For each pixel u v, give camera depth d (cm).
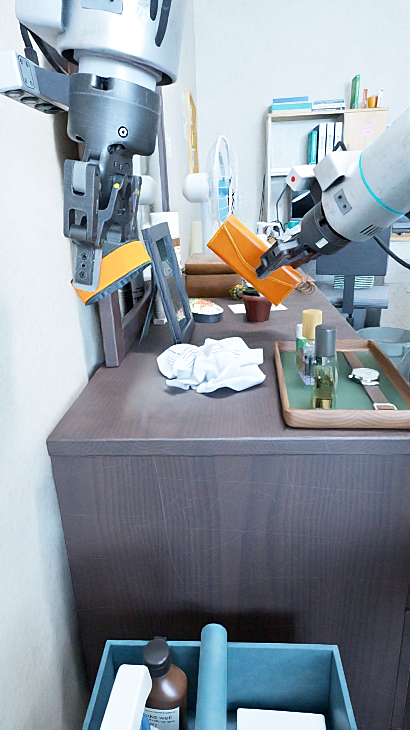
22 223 54.0
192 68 306.5
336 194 61.0
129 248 41.1
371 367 69.8
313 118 335.2
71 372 69.0
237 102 342.5
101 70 36.2
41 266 59.0
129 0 33.3
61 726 63.8
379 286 303.1
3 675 48.4
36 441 56.6
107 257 41.0
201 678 38.6
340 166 60.3
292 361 73.5
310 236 67.6
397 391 61.5
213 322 98.9
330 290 296.3
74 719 68.8
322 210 65.4
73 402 69.7
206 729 34.7
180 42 37.6
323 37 326.2
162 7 32.8
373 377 63.6
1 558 48.0
